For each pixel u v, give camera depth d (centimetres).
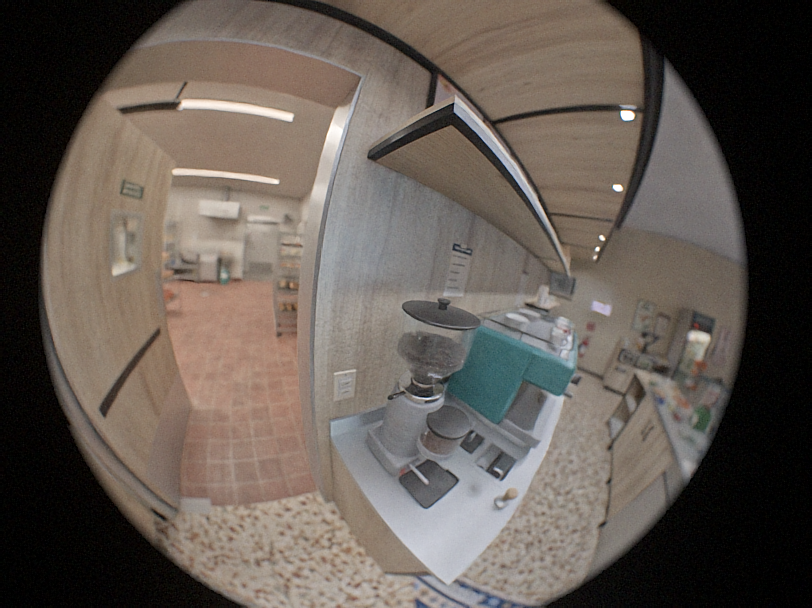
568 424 138.4
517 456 48.4
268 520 41.6
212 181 335.9
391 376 67.7
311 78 32.4
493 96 49.4
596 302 258.5
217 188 397.0
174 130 93.5
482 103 56.0
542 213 55.0
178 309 227.7
